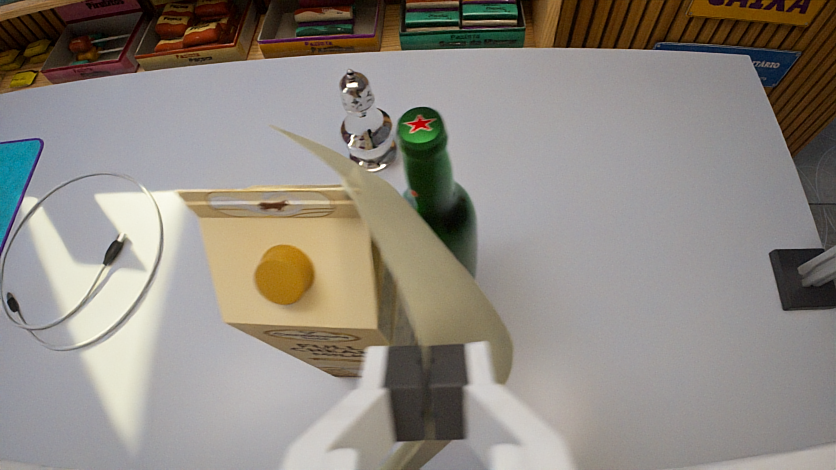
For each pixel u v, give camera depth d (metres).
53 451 0.368
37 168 0.515
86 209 0.480
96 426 0.377
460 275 0.182
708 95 0.485
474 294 0.184
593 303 0.396
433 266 0.153
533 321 0.393
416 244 0.159
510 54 0.527
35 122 0.551
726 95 0.483
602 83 0.500
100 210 0.477
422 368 0.101
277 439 0.366
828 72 0.757
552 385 0.370
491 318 0.205
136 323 0.417
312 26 0.659
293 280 0.171
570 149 0.465
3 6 0.547
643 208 0.431
